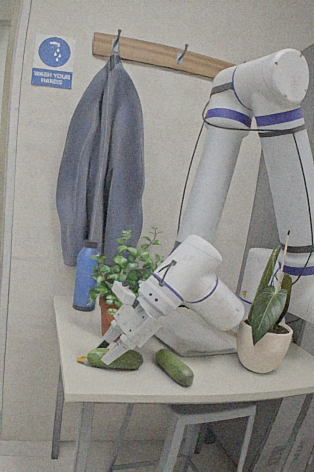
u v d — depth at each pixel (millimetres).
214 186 894
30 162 1286
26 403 1523
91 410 796
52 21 1173
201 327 1122
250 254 1106
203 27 1232
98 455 1521
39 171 1297
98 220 1235
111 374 813
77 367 829
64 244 1308
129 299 759
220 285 805
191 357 946
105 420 1594
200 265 764
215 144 886
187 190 1384
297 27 1273
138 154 1207
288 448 942
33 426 1555
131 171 1235
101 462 1478
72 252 1281
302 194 795
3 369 1471
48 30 1180
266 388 804
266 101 738
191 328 1109
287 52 667
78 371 811
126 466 1202
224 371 881
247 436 897
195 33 1236
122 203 1246
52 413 1551
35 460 1452
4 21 2653
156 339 1044
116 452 1177
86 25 1190
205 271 771
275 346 828
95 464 1463
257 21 1247
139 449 1581
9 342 1445
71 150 1244
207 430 1639
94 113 1194
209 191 899
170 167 1354
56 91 1238
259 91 736
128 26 1207
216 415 848
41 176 1302
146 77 1263
